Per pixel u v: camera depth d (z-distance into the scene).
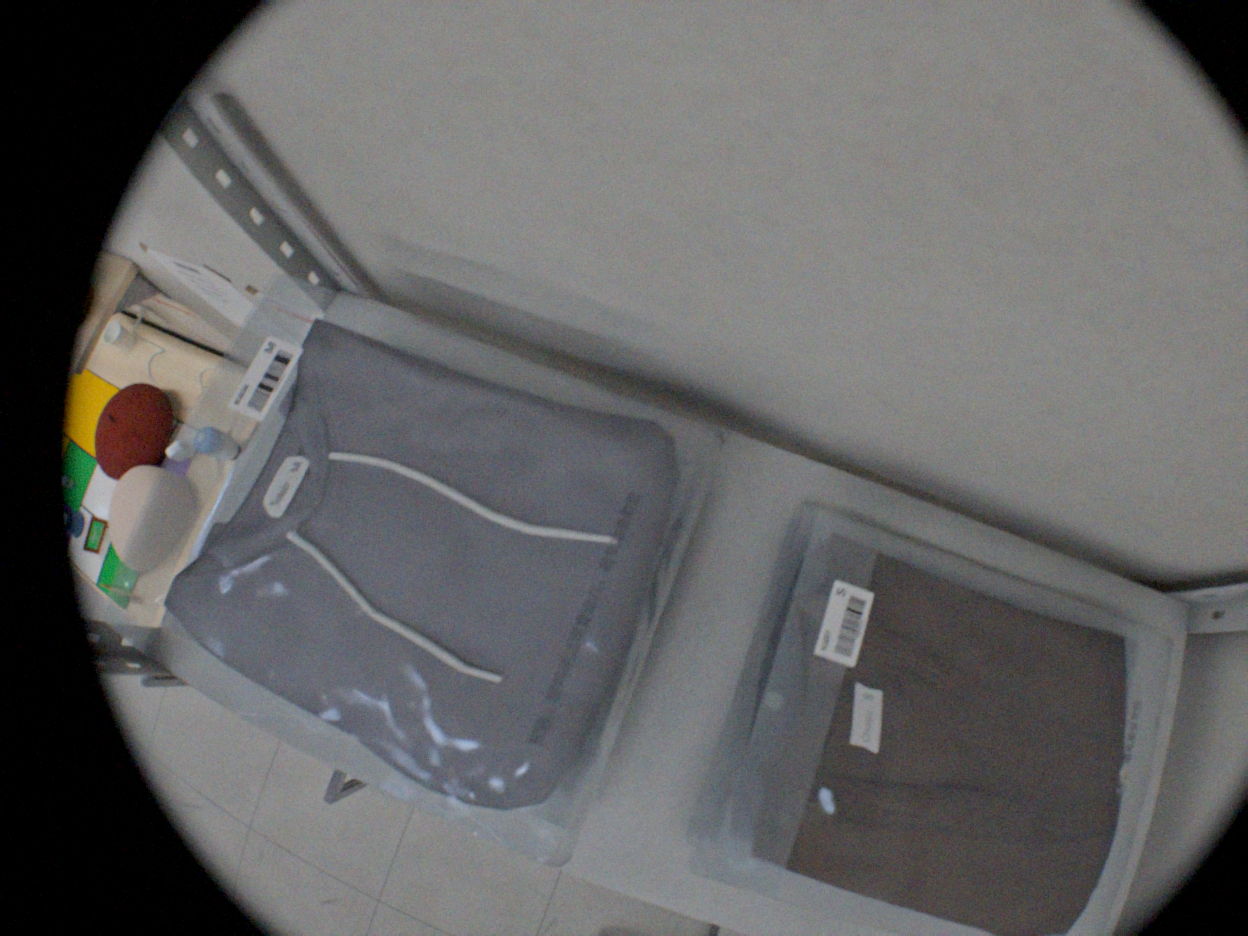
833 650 0.413
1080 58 0.167
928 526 0.543
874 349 0.380
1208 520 0.413
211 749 1.887
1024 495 0.504
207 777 1.854
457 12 0.235
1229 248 0.204
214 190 0.382
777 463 0.550
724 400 0.548
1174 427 0.329
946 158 0.228
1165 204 0.202
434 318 0.619
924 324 0.337
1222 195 0.185
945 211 0.254
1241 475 0.341
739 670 0.494
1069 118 0.189
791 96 0.227
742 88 0.232
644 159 0.292
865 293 0.331
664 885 0.441
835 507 0.542
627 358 0.538
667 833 0.453
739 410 0.558
